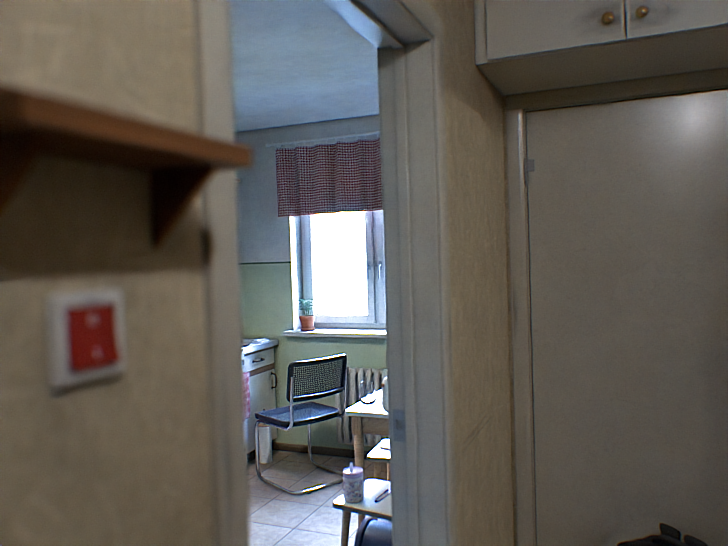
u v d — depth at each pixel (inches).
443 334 64.80
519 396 99.67
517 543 101.22
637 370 93.46
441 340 64.90
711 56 81.73
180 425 27.46
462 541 71.50
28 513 20.51
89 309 22.49
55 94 21.79
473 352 78.17
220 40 29.79
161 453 26.32
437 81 64.16
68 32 22.35
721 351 89.11
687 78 88.87
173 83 27.47
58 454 21.62
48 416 21.28
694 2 71.44
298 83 142.46
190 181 25.18
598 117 94.22
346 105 164.79
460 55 74.94
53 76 21.73
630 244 93.18
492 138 91.61
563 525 98.45
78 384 22.46
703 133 88.95
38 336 20.98
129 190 24.93
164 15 27.01
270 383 189.41
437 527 65.51
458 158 73.13
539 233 98.18
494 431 88.97
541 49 78.09
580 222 95.78
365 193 175.14
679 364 91.25
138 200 25.37
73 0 22.57
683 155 90.03
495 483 88.92
